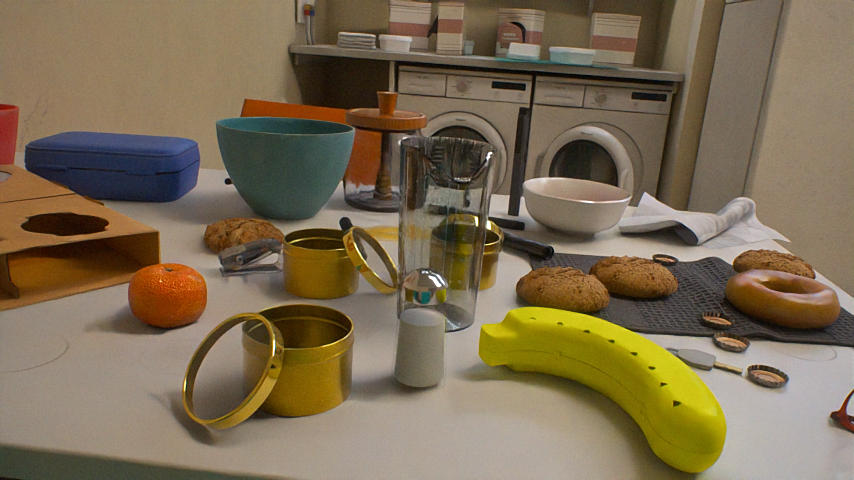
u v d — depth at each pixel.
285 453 0.404
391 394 0.479
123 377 0.476
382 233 0.862
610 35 3.006
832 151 2.118
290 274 0.640
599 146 2.792
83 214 0.682
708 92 2.718
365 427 0.436
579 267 0.776
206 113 2.149
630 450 0.432
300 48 2.906
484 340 0.510
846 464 0.434
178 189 0.941
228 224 0.757
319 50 2.901
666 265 0.804
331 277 0.633
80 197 0.755
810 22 2.018
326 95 3.623
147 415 0.432
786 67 2.061
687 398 0.412
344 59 3.559
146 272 0.548
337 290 0.640
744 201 1.010
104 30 1.554
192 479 0.388
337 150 0.858
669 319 0.642
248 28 2.437
